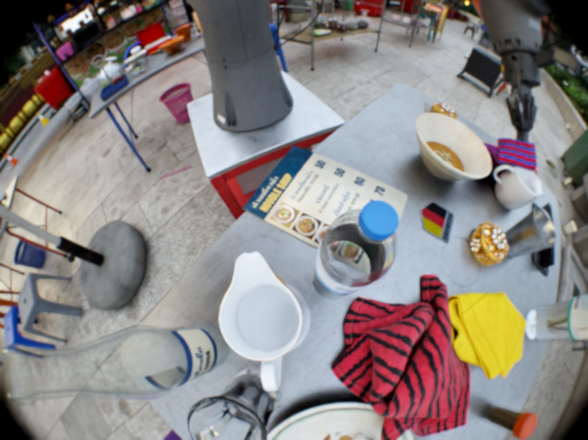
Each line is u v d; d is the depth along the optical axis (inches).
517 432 2.97
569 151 35.27
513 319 7.46
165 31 74.06
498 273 9.16
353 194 11.67
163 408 7.12
